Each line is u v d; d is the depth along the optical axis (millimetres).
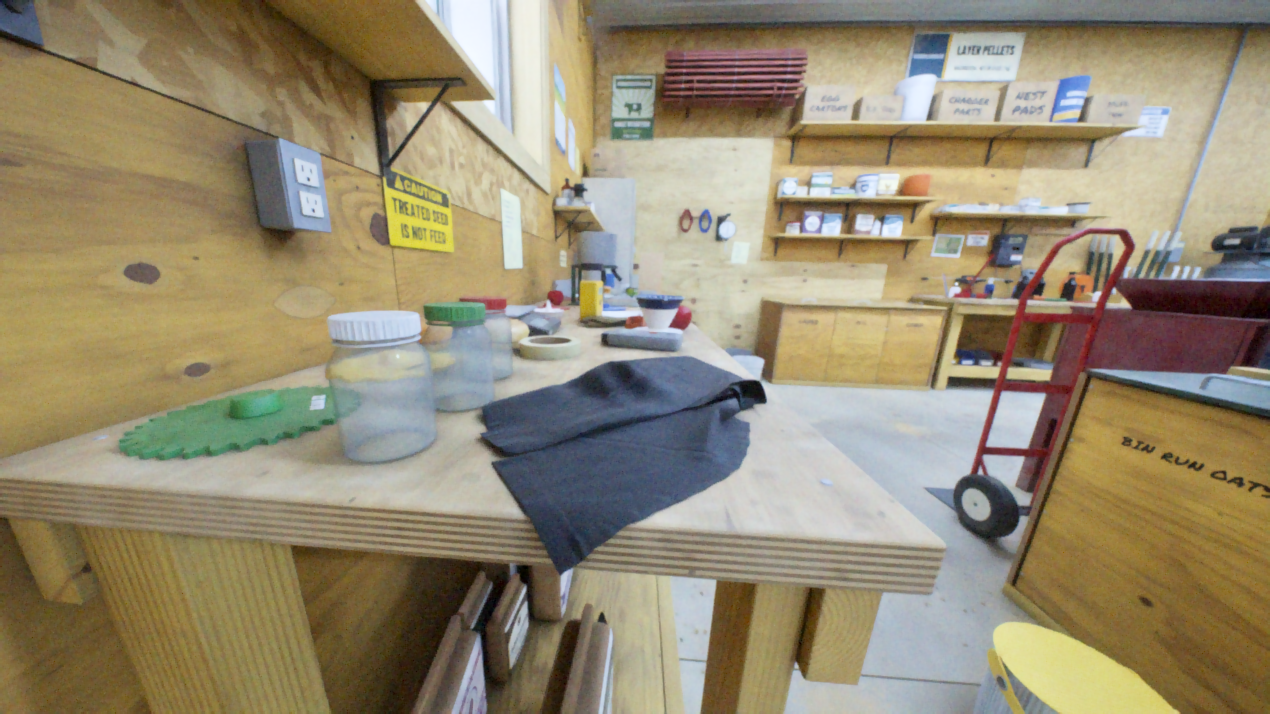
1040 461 1795
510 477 260
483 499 237
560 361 611
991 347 3937
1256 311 1222
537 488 247
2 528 277
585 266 1056
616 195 3039
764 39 3413
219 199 419
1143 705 685
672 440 323
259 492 239
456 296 1001
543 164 1826
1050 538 1112
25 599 289
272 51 470
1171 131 3325
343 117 591
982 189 3575
